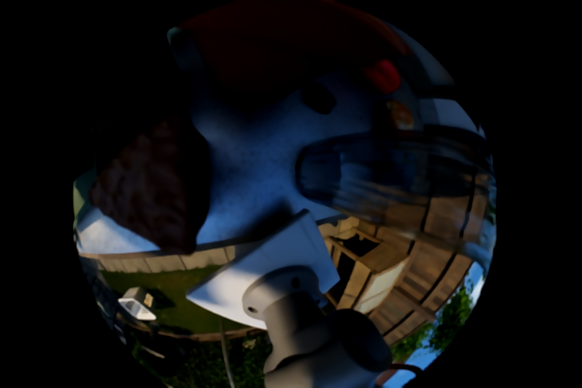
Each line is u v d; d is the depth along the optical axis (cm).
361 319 6.0
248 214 13.2
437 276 58.3
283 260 12.2
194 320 108.7
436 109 26.6
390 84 9.9
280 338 7.3
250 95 7.5
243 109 9.7
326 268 15.9
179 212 5.1
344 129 14.7
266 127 11.1
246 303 10.8
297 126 12.3
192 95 7.1
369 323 5.5
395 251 100.5
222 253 101.0
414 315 68.2
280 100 10.6
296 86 6.9
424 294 67.6
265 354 128.1
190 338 113.3
